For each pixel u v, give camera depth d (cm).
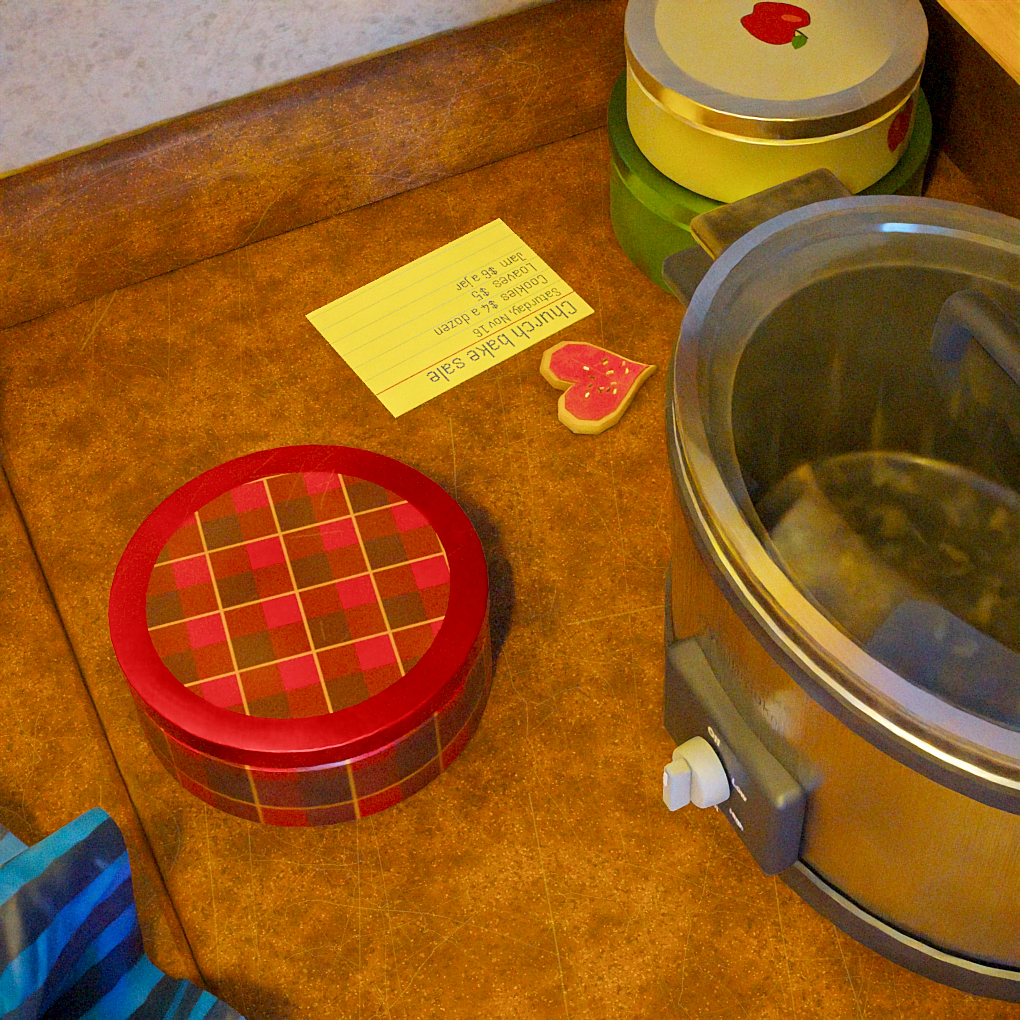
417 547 100.1
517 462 112.9
